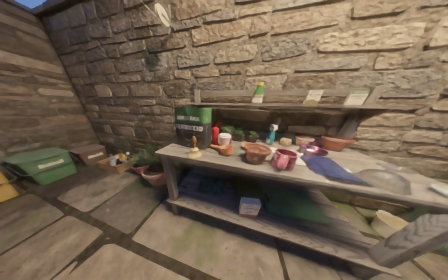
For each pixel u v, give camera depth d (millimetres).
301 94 685
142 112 1202
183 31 780
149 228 712
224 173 1079
